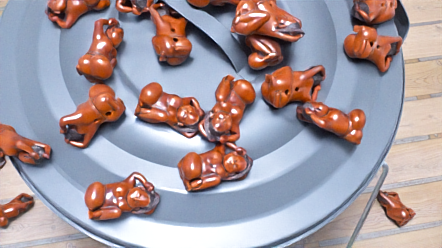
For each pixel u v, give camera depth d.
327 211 0.386
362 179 0.396
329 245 0.624
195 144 0.378
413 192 0.651
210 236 0.375
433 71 0.713
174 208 0.375
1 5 0.727
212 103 0.392
